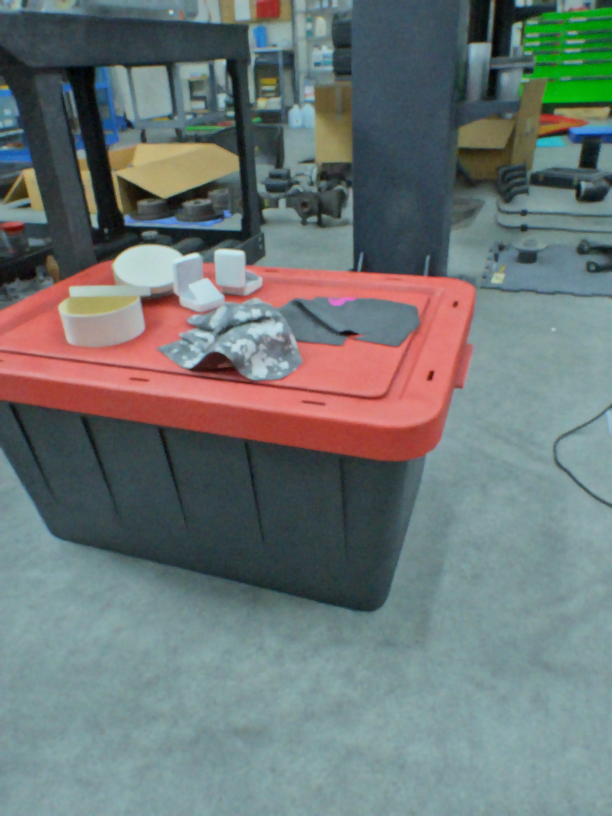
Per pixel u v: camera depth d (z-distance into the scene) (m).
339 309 0.943
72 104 9.100
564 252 2.445
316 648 0.867
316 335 0.889
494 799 0.681
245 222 2.028
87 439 0.885
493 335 1.790
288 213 3.351
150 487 0.911
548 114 7.595
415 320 0.914
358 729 0.760
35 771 0.733
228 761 0.732
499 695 0.791
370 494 0.765
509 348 1.707
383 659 0.846
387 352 0.832
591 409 1.401
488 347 1.719
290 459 0.776
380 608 0.925
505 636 0.870
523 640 0.863
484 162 3.927
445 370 0.764
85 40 1.153
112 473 0.923
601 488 1.150
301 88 8.379
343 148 4.293
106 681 0.836
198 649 0.875
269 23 8.110
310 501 0.810
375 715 0.775
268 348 0.797
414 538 1.055
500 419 1.381
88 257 1.263
